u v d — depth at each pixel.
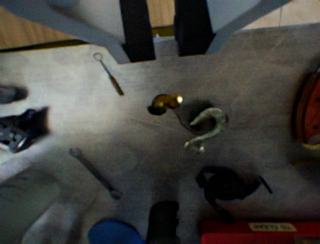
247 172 0.286
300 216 0.306
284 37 0.218
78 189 0.331
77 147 0.298
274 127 0.257
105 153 0.299
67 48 0.246
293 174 0.280
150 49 0.052
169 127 0.272
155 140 0.282
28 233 0.385
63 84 0.264
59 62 0.254
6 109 0.287
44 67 0.258
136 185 0.316
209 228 0.303
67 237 0.378
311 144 0.253
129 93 0.260
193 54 0.059
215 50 0.057
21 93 0.276
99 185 0.323
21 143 0.272
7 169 0.279
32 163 0.320
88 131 0.288
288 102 0.244
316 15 0.910
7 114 0.290
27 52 0.253
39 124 0.291
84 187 0.328
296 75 0.231
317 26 0.211
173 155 0.288
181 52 0.056
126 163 0.302
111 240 0.322
